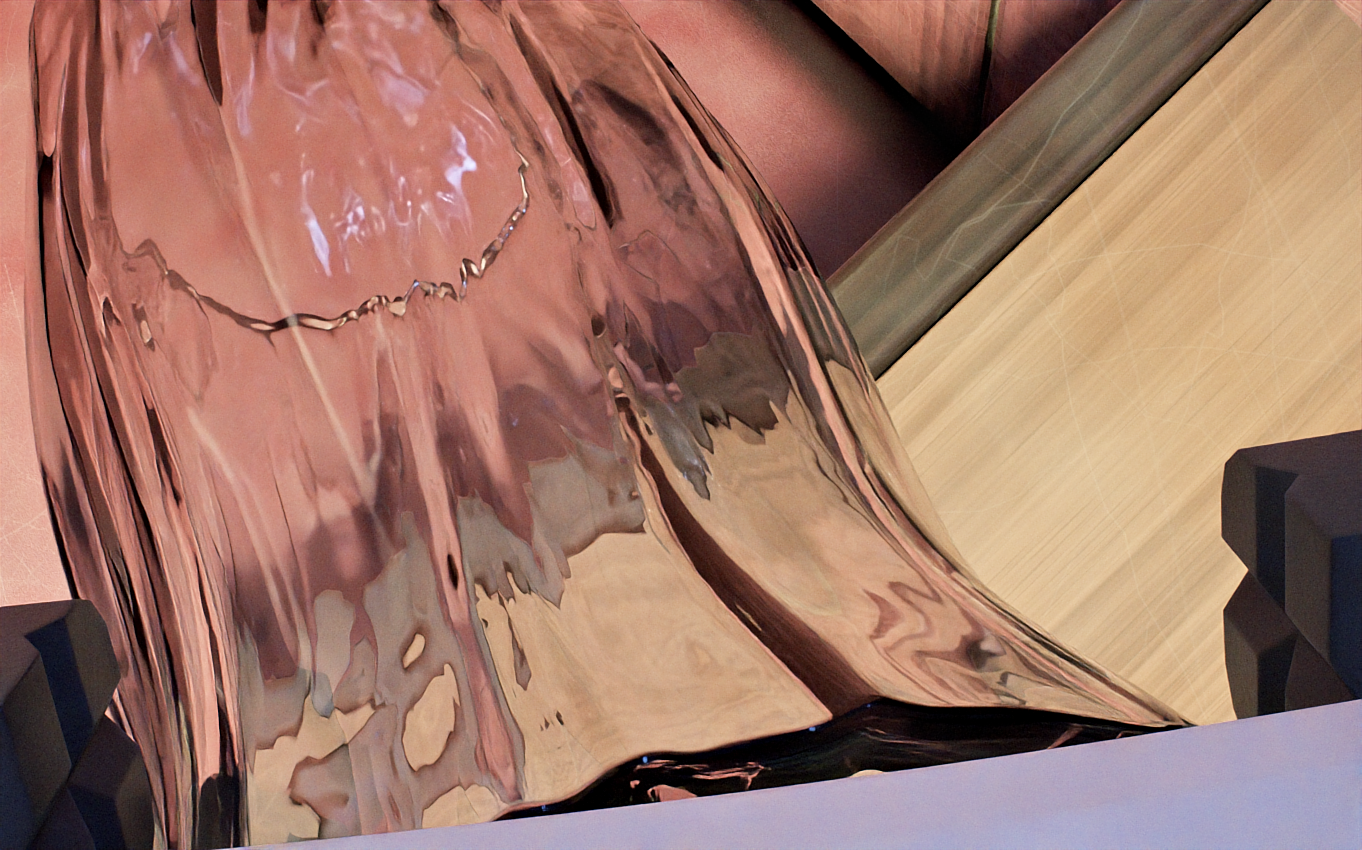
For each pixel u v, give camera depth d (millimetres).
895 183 630
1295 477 91
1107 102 326
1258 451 95
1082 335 322
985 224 326
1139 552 316
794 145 634
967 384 323
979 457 321
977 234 326
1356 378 315
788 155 634
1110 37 327
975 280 327
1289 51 323
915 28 572
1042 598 317
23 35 676
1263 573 94
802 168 633
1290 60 323
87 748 98
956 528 320
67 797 93
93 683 97
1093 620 316
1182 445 317
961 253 326
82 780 96
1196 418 318
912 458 323
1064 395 321
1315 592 85
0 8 679
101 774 98
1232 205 321
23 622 93
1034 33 482
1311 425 315
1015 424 321
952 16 530
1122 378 320
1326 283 317
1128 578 316
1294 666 92
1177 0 326
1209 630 313
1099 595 316
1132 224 323
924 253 326
